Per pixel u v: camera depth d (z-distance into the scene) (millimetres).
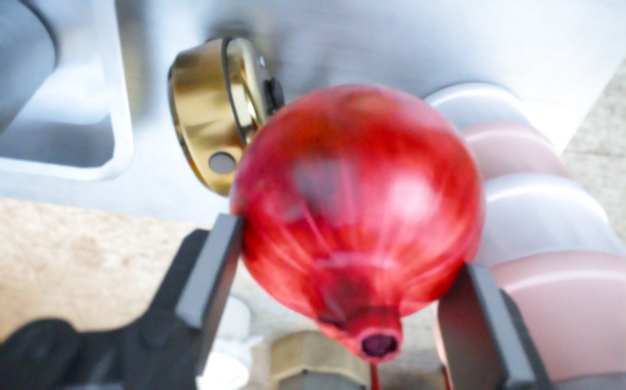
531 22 209
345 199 99
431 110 113
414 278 106
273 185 107
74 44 226
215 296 88
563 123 245
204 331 86
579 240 141
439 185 102
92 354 76
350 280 99
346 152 100
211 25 217
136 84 241
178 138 178
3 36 187
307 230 103
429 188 101
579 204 159
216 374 1582
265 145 112
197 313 83
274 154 109
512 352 89
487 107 212
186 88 174
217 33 220
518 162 176
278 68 231
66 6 213
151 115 254
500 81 230
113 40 194
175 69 179
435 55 223
